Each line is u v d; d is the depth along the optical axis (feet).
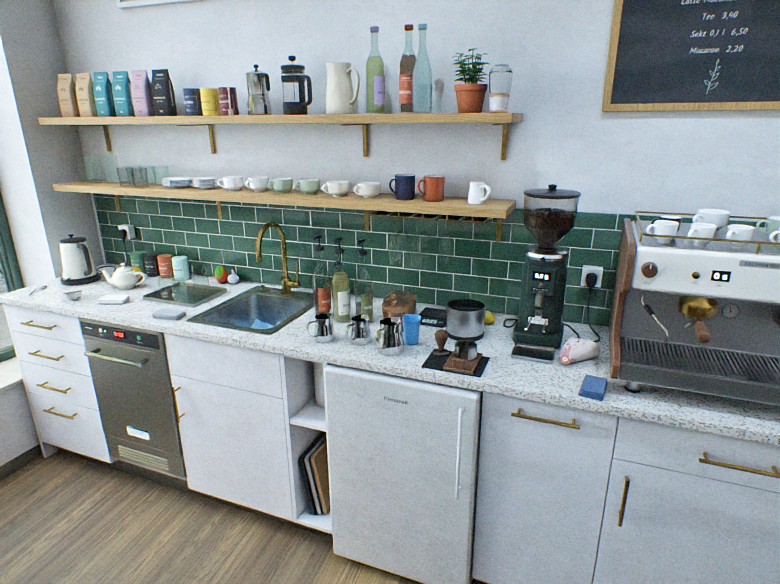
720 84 5.366
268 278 8.403
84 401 8.054
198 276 8.894
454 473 5.658
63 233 8.988
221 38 7.440
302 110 6.834
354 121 6.233
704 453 4.686
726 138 5.547
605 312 6.554
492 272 6.951
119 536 7.287
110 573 6.694
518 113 5.915
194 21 7.520
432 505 5.910
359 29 6.661
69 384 8.066
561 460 5.267
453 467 5.638
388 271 7.538
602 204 6.208
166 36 7.774
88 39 8.338
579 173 6.199
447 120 5.816
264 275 8.415
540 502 5.511
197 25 7.522
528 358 5.710
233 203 8.211
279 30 7.073
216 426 7.079
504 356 5.835
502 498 5.678
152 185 8.286
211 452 7.284
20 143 8.254
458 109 6.029
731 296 4.527
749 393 4.519
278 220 7.988
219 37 7.447
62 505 7.882
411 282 7.452
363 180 7.282
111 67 8.336
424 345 6.134
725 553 4.915
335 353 5.947
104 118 7.688
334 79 6.398
